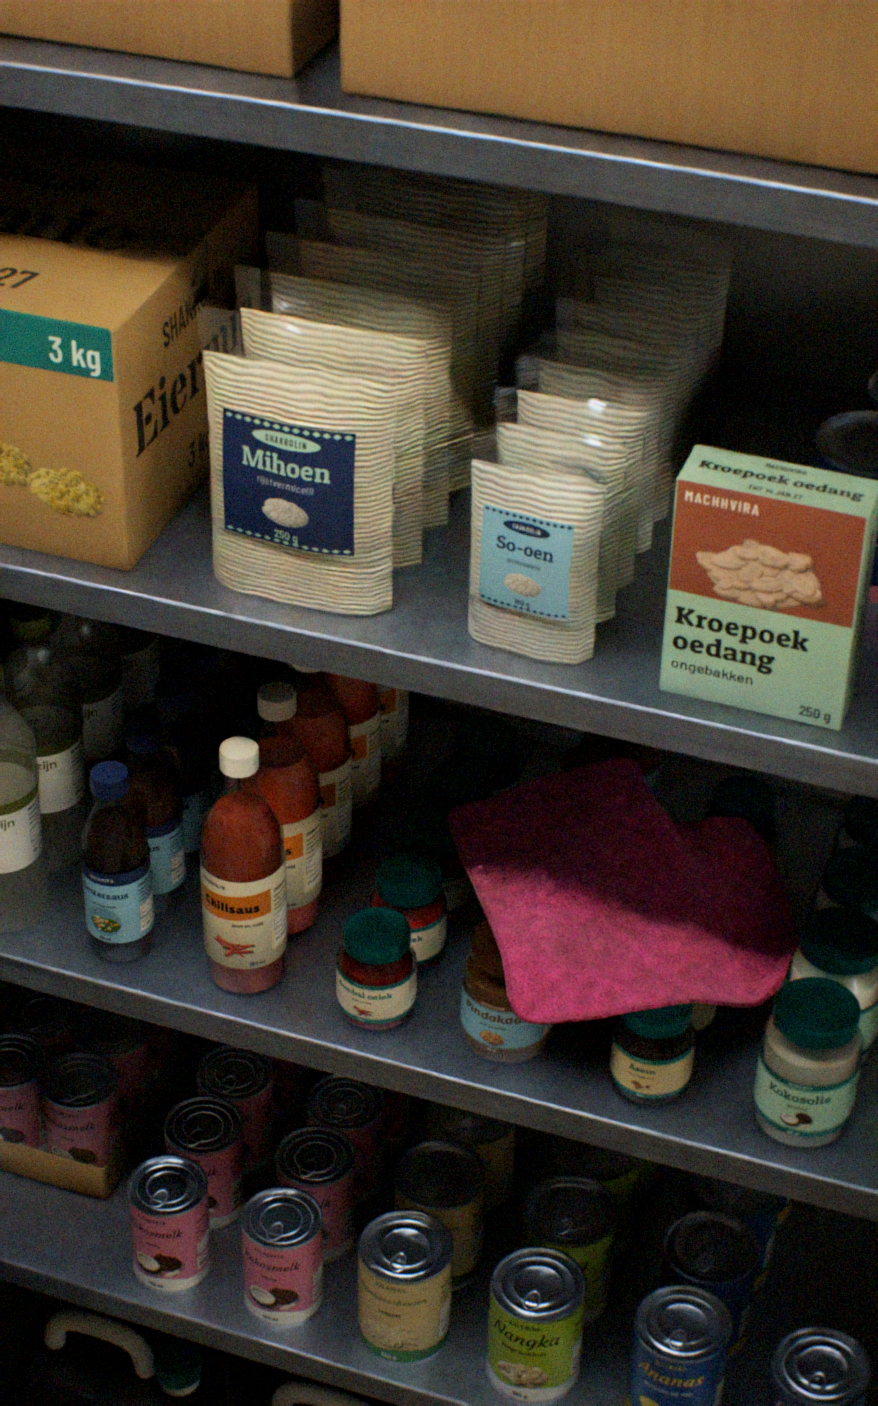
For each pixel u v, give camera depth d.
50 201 1.954
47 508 1.904
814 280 2.056
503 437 1.801
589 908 2.058
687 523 1.702
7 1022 2.526
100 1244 2.447
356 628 1.852
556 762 2.375
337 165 2.162
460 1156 2.380
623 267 2.004
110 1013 2.540
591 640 1.807
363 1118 2.428
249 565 1.867
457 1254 2.368
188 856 2.243
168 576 1.907
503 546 1.766
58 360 1.821
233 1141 2.401
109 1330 2.564
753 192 1.522
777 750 1.750
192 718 2.226
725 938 2.054
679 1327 2.216
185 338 1.904
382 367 1.758
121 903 2.120
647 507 1.898
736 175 1.522
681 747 1.780
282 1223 2.322
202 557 1.926
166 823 2.153
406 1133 2.546
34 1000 2.555
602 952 2.028
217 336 1.960
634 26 1.519
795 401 2.126
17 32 1.695
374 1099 2.446
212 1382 2.607
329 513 1.800
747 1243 2.290
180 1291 2.396
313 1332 2.360
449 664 1.817
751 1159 1.982
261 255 2.242
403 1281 2.257
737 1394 2.295
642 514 1.901
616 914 2.064
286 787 2.095
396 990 2.069
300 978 2.150
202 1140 2.407
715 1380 2.217
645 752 2.261
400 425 1.831
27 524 1.921
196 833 2.229
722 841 2.136
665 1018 1.981
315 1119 2.424
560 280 2.144
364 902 2.225
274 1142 2.525
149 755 2.194
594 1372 2.318
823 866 2.254
